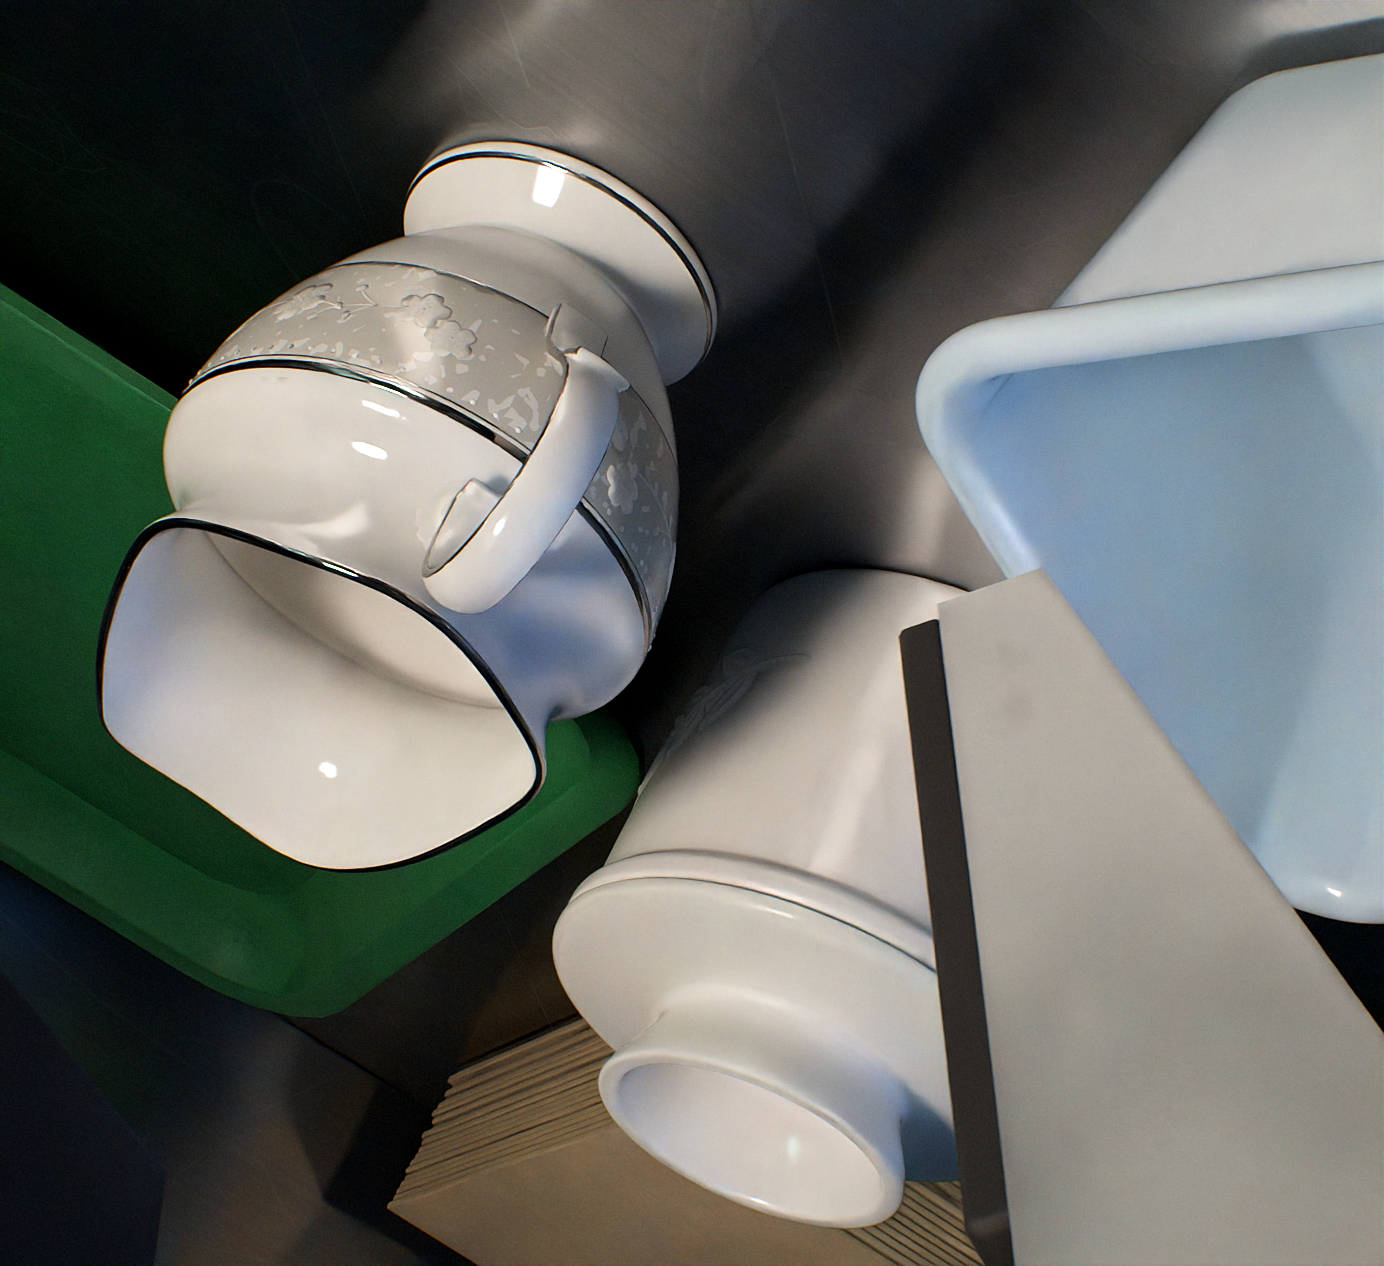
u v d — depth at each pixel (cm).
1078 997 10.3
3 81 56.6
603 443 44.4
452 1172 82.2
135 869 83.1
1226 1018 9.9
